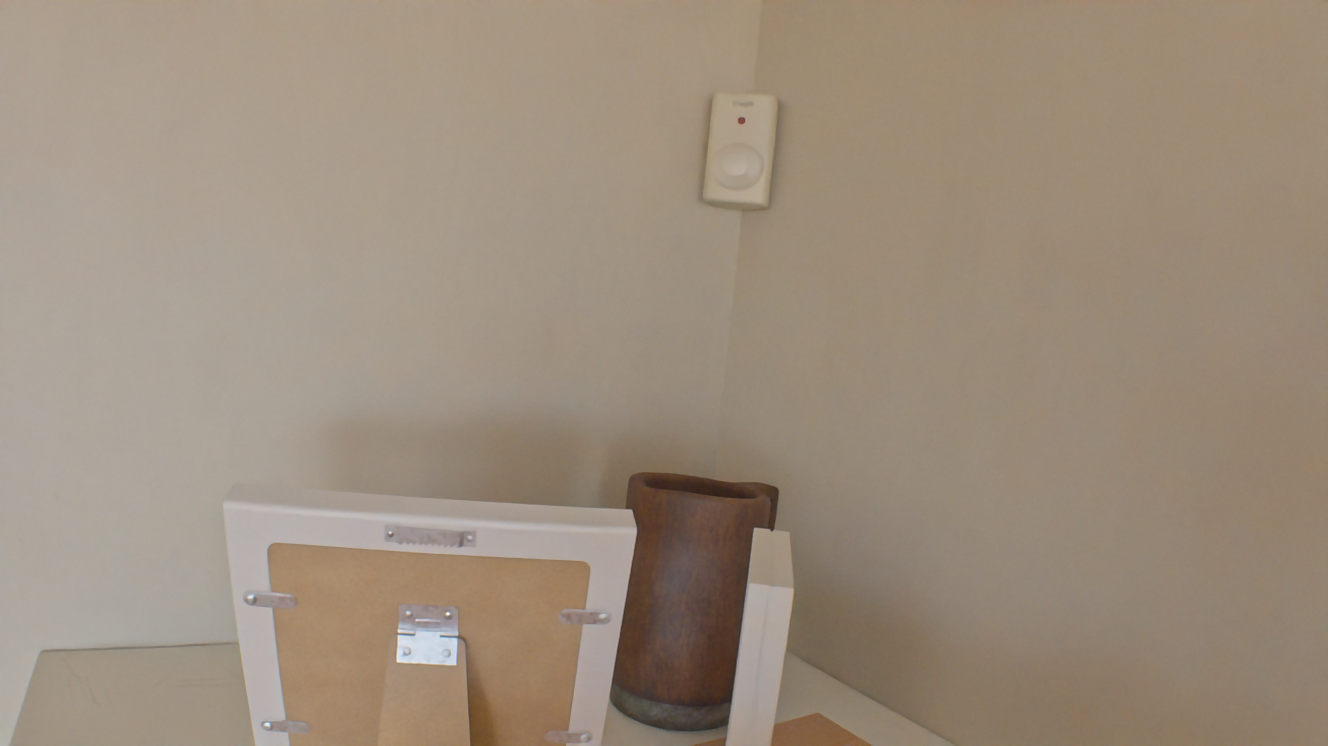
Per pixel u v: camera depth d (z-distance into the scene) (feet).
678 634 1.779
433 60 2.071
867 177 2.211
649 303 2.545
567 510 1.308
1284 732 1.221
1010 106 1.809
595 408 2.488
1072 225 1.673
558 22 2.250
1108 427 1.589
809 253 2.407
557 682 1.387
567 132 2.316
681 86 2.504
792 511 2.427
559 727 1.432
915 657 1.995
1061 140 1.694
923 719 1.955
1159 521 1.480
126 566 1.799
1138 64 1.526
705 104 2.562
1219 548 1.370
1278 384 1.290
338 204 1.993
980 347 1.880
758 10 2.628
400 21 2.005
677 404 2.652
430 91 2.080
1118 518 1.558
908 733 1.905
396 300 2.112
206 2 1.732
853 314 2.245
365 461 2.119
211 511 1.907
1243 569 1.326
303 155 1.925
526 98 2.232
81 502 1.725
